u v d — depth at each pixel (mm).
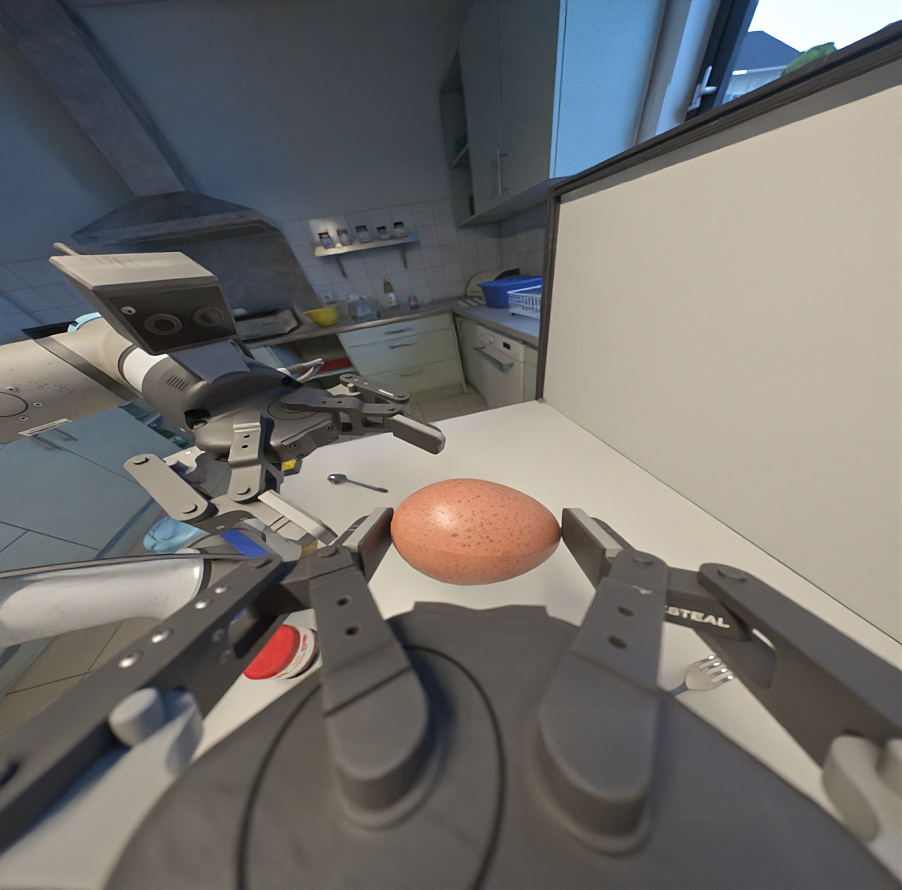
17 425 166
